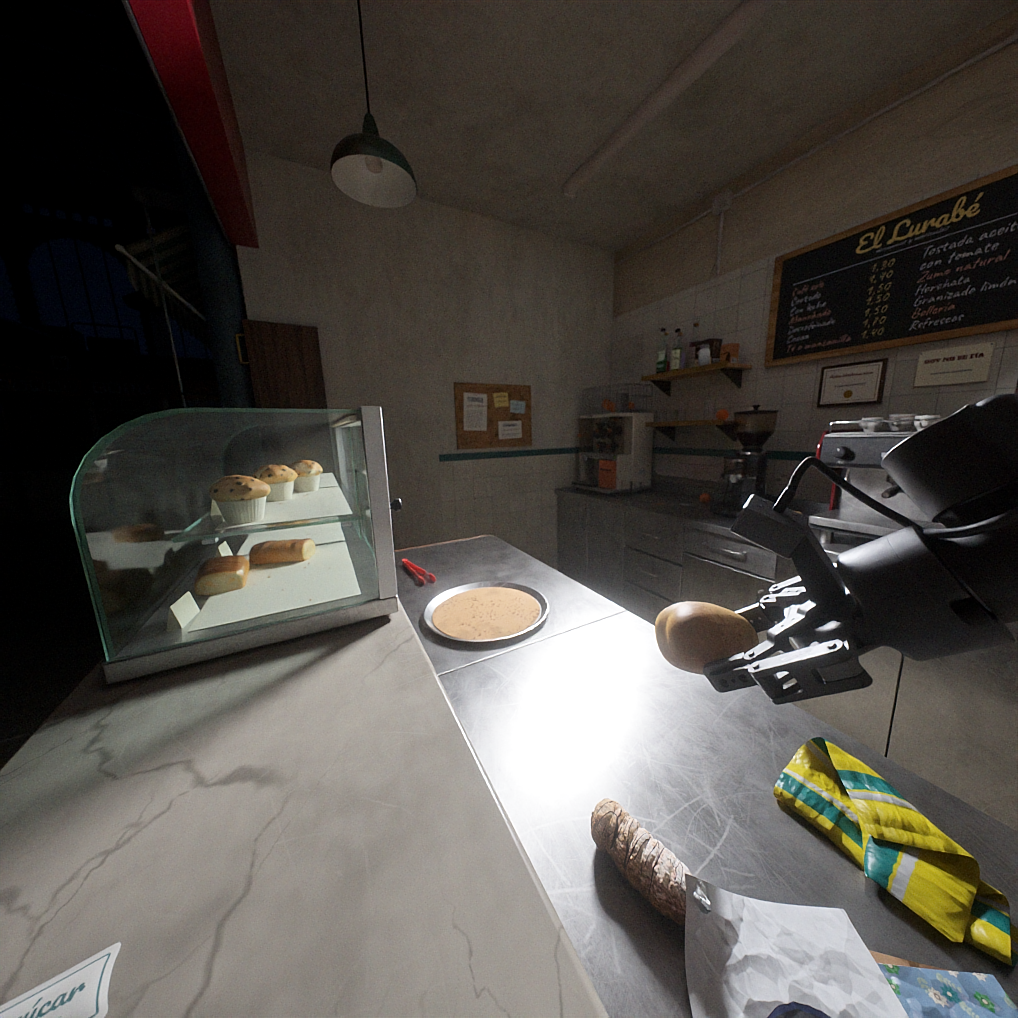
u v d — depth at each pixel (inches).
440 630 37.03
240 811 12.87
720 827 18.66
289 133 71.68
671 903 14.74
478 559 57.55
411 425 97.99
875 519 58.49
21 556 182.01
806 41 56.72
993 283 56.06
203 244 73.40
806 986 13.32
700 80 62.49
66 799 13.52
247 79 60.92
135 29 35.99
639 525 93.02
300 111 66.91
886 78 63.18
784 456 83.35
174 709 17.75
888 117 64.65
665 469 109.46
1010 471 8.13
